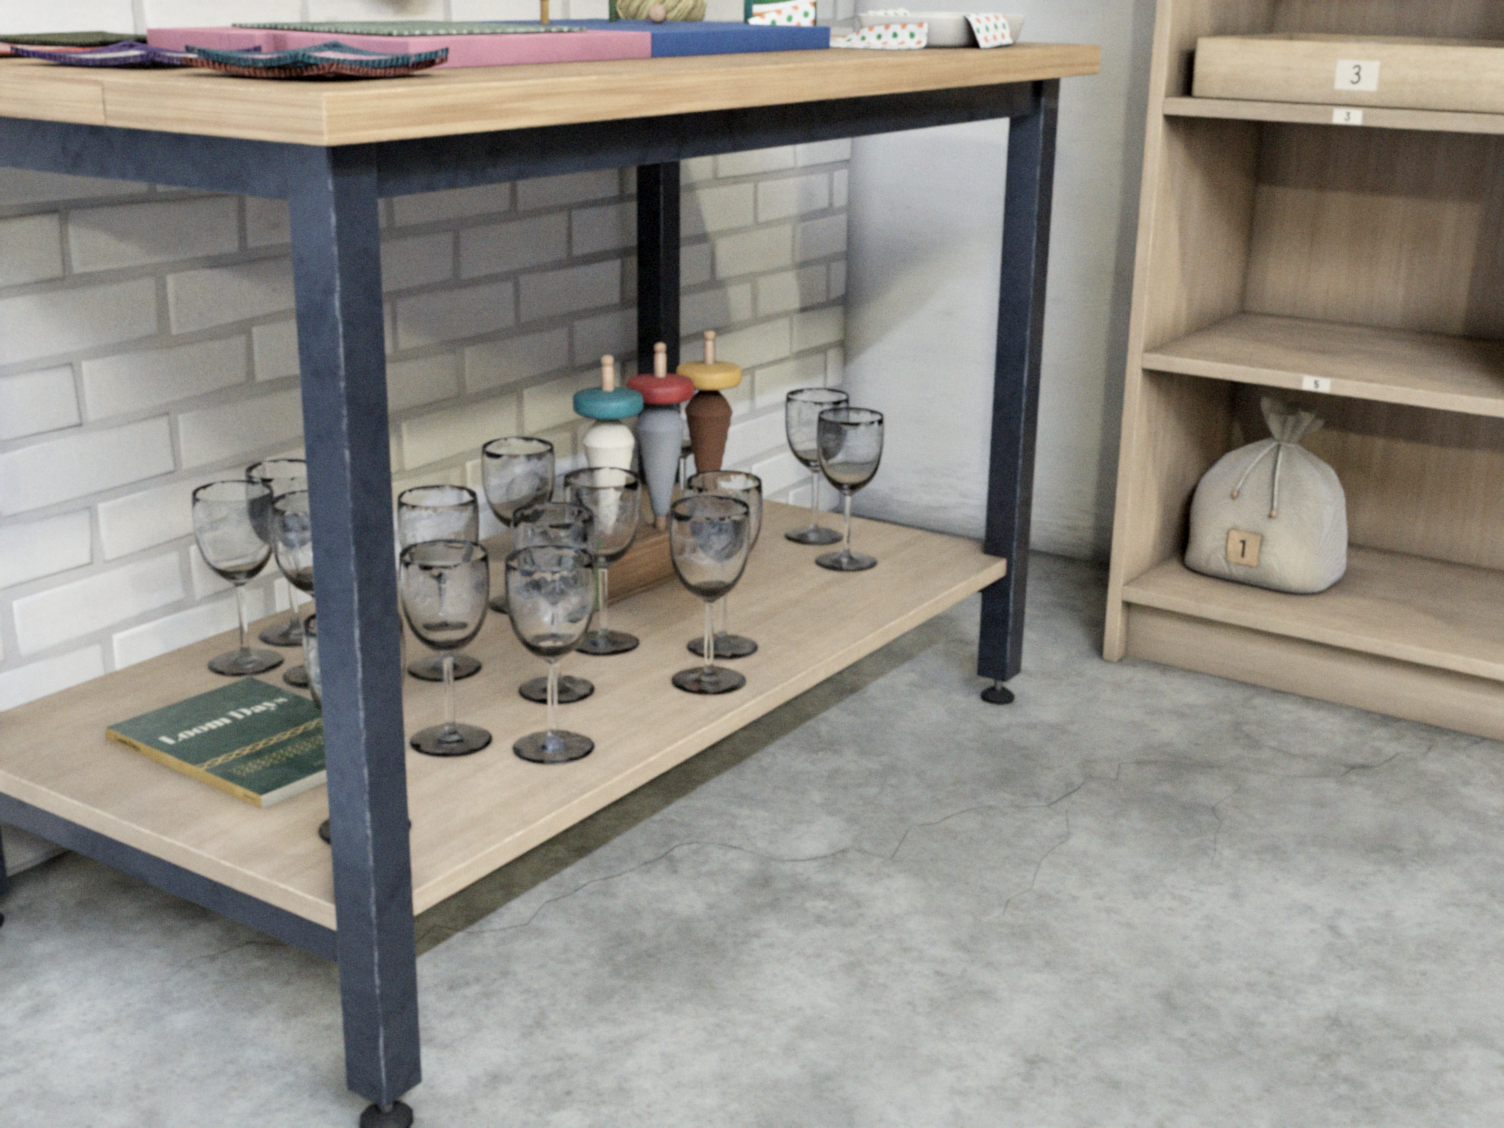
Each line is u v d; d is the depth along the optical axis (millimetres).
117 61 1308
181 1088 1362
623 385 2316
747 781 1891
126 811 1403
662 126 1358
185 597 1784
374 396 1149
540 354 2165
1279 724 2056
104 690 1634
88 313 1628
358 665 1185
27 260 1564
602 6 2137
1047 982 1524
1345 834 1795
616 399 1804
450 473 2070
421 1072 1319
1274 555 2171
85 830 1427
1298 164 2298
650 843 1754
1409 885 1696
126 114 1127
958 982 1522
